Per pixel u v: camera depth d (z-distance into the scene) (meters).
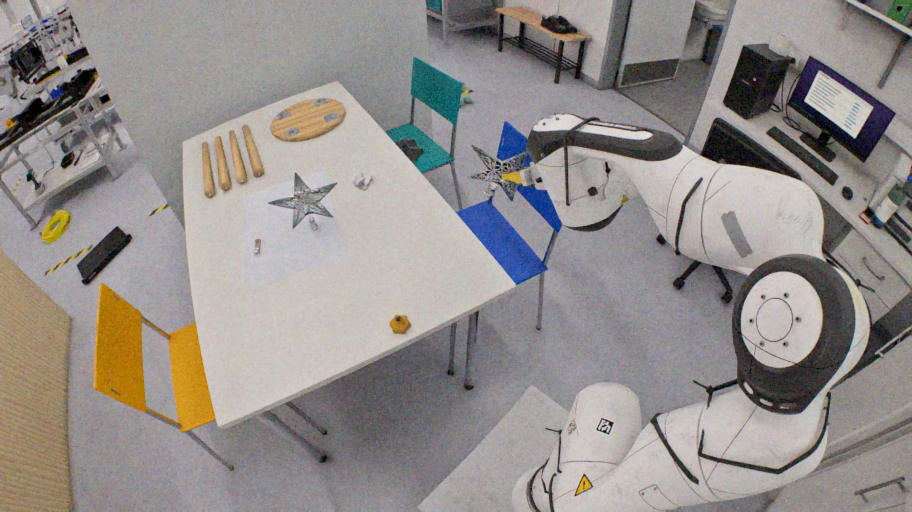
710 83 2.116
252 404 0.822
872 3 0.923
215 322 0.961
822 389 0.199
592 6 2.681
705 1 3.007
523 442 0.803
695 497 0.290
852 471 0.693
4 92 3.855
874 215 1.069
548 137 0.516
